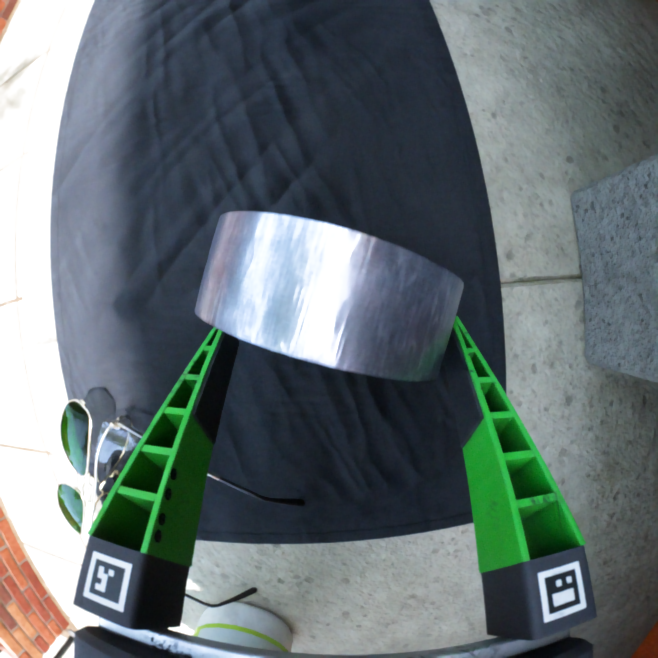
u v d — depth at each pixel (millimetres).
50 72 171
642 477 189
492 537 78
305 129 174
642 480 189
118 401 193
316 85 170
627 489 190
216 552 203
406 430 188
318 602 205
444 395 186
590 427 186
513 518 69
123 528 77
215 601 209
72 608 897
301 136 174
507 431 98
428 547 197
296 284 82
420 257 85
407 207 177
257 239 85
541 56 161
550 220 175
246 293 86
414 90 169
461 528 195
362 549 198
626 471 188
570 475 190
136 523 83
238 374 188
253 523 198
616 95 160
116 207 181
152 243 183
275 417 190
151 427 93
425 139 172
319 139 174
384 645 210
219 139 175
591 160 168
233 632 170
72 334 190
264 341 84
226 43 168
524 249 177
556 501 71
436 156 173
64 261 185
